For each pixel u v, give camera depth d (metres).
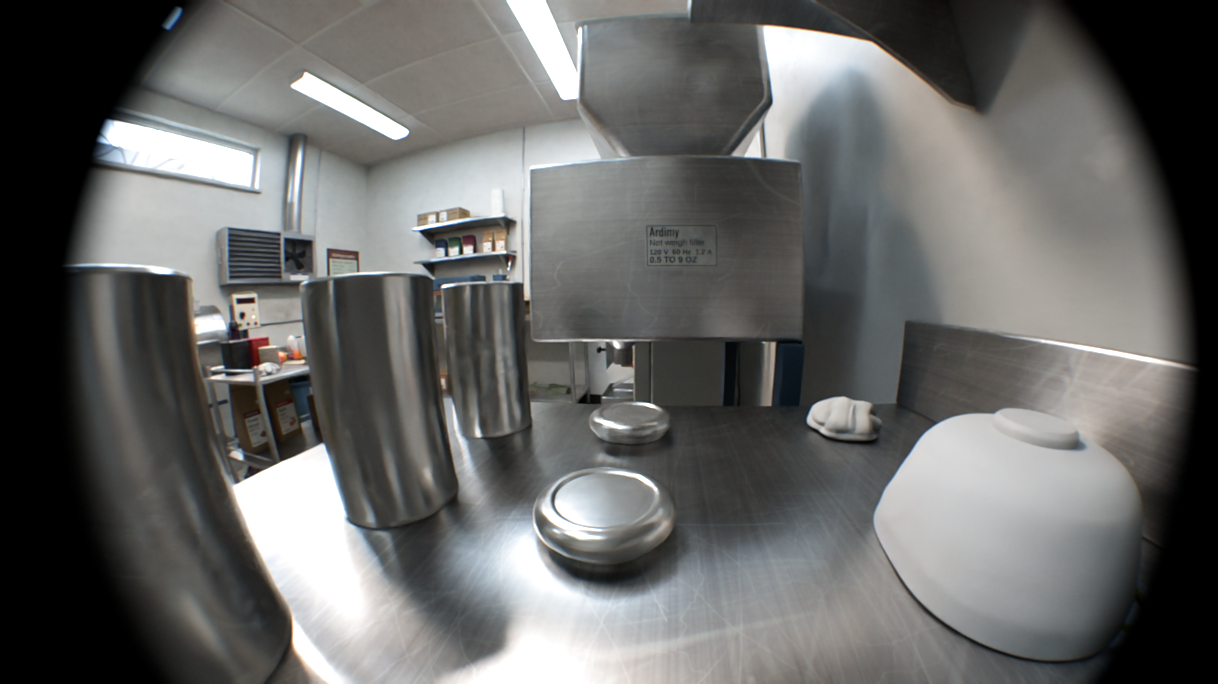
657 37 0.387
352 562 0.105
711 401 0.946
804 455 0.209
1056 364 0.121
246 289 1.913
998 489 0.069
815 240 0.536
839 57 0.344
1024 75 0.110
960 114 0.182
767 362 0.855
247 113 1.480
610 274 0.413
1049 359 0.126
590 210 0.401
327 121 2.020
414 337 0.138
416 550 0.120
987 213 0.181
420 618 0.087
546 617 0.095
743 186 0.375
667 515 0.133
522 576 0.113
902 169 0.280
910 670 0.059
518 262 3.144
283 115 1.706
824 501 0.154
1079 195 0.100
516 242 3.110
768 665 0.073
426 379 0.147
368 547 0.116
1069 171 0.102
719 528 0.143
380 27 1.248
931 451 0.103
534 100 2.433
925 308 0.274
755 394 0.970
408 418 0.137
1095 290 0.100
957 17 0.143
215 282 1.622
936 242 0.248
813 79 0.438
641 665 0.078
